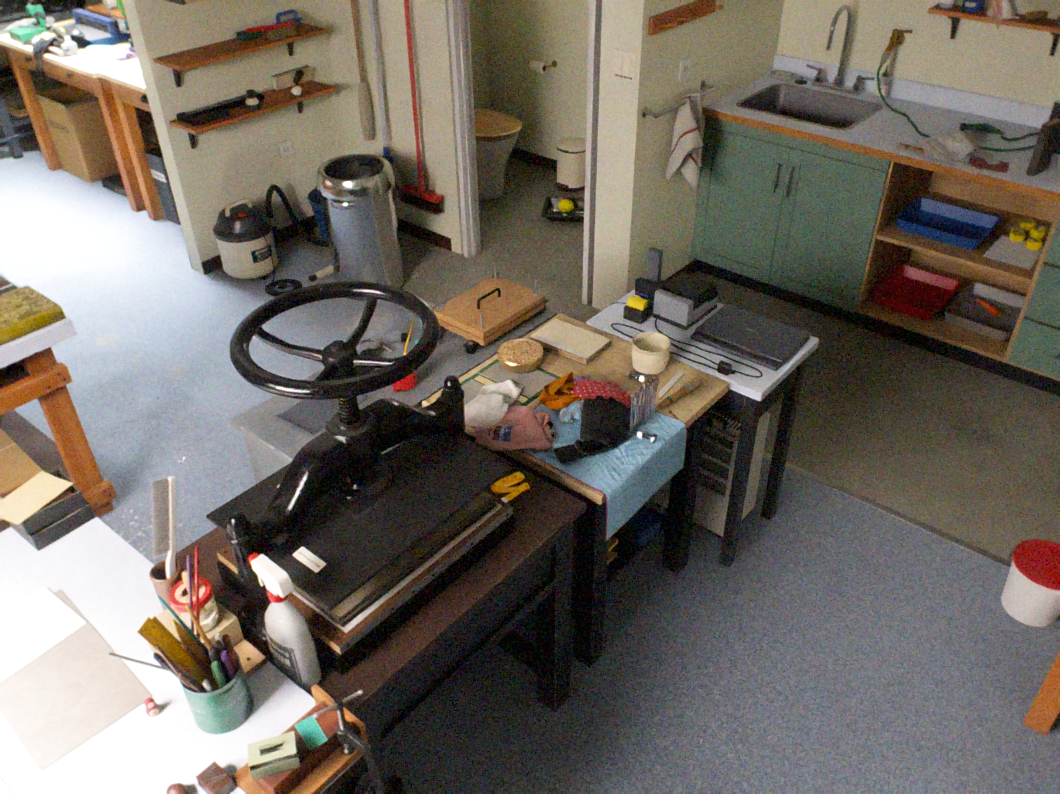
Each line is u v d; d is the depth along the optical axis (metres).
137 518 3.309
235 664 1.637
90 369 4.086
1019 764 2.512
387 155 4.869
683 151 3.989
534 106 5.788
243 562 1.744
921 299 4.322
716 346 2.809
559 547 2.256
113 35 5.267
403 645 1.882
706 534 3.236
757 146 4.180
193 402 3.883
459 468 2.012
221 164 4.632
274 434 2.482
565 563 2.318
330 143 5.122
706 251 4.645
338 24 4.744
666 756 2.534
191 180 4.535
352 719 1.613
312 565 1.784
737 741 2.571
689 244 4.656
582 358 2.746
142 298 4.600
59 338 2.848
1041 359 3.804
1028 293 3.732
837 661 2.792
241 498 1.947
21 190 5.694
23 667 1.788
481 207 5.472
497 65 5.825
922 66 4.194
